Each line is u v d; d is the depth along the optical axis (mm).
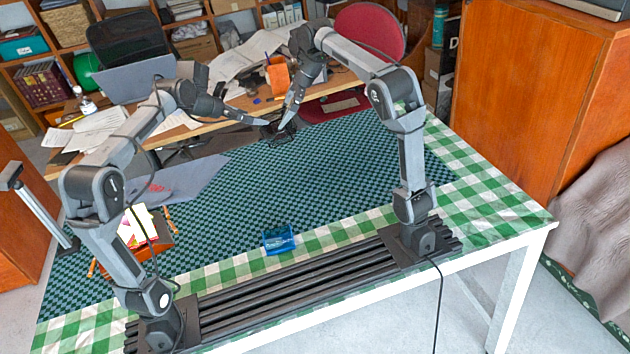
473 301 1468
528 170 1675
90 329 959
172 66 1822
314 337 1653
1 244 1919
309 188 1234
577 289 1595
